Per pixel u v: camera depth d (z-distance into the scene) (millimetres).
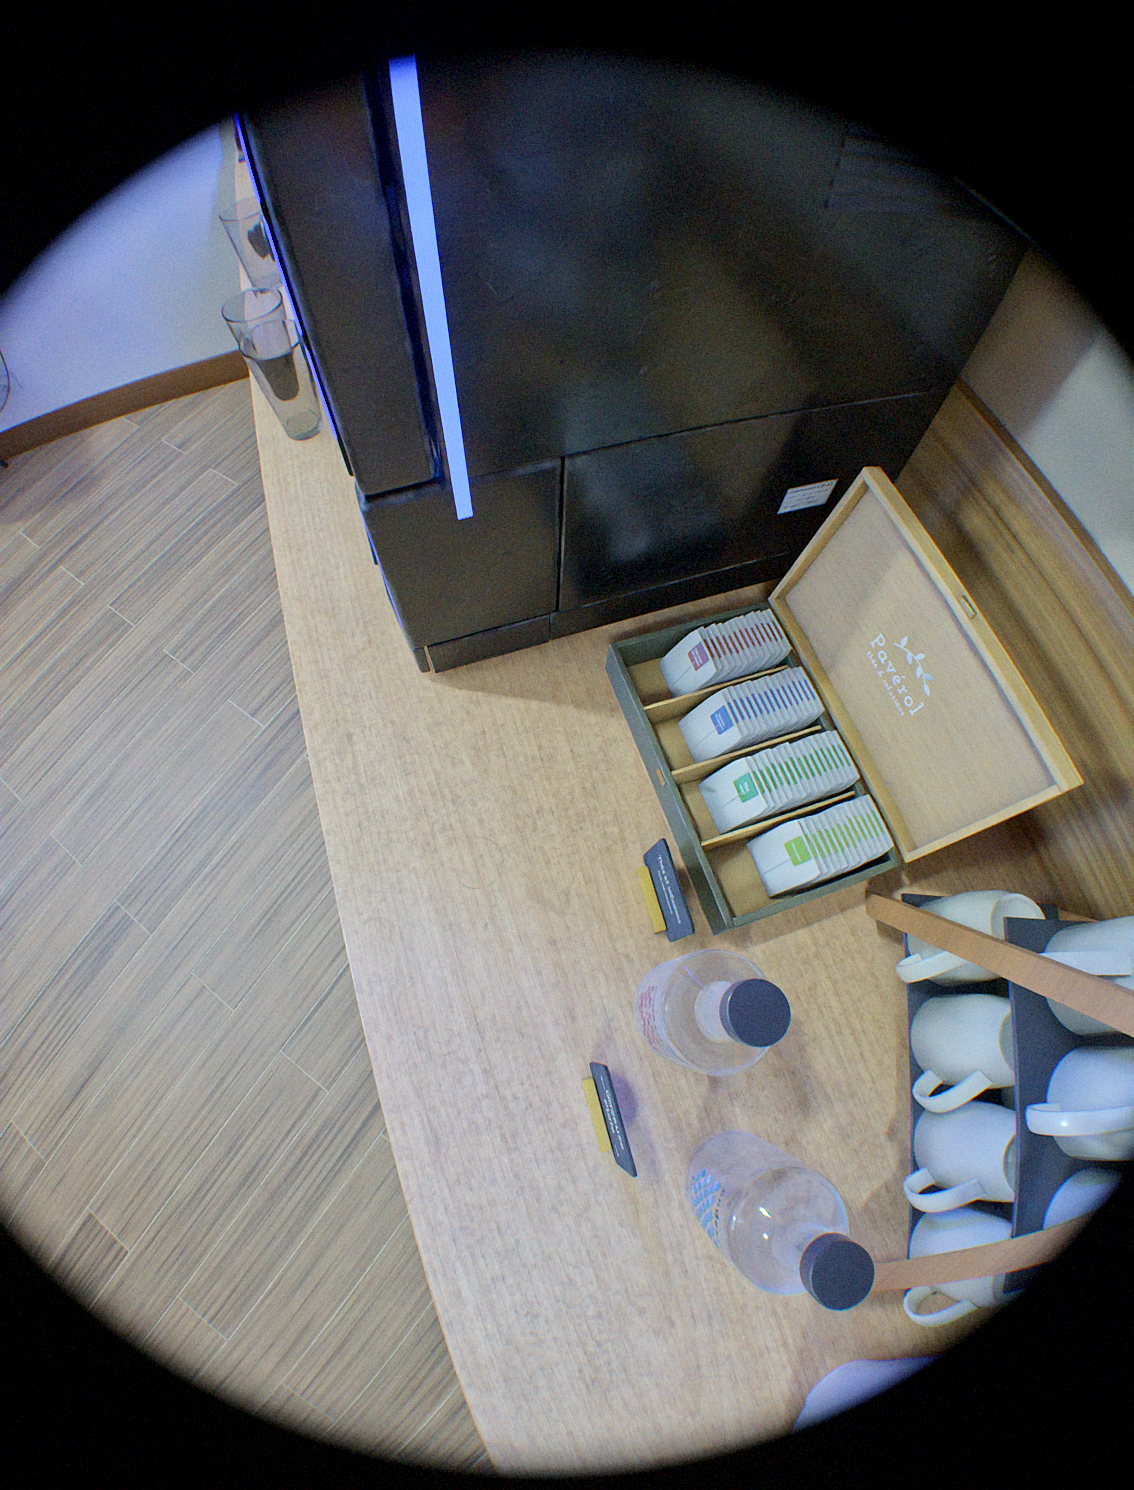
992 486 550
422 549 527
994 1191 404
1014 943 422
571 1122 552
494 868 640
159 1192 1275
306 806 1627
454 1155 541
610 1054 574
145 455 2128
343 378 367
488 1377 469
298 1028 1422
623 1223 520
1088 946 378
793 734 640
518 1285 500
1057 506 493
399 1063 571
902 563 529
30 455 2159
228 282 1942
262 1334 1167
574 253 337
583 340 393
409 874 638
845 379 487
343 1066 1392
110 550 1959
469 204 296
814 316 421
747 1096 559
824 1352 471
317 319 329
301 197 267
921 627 525
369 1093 1371
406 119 246
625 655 693
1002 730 471
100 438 2174
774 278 385
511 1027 583
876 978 598
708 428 500
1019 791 466
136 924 1507
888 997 591
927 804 560
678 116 275
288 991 1453
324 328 335
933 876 636
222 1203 1273
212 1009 1434
